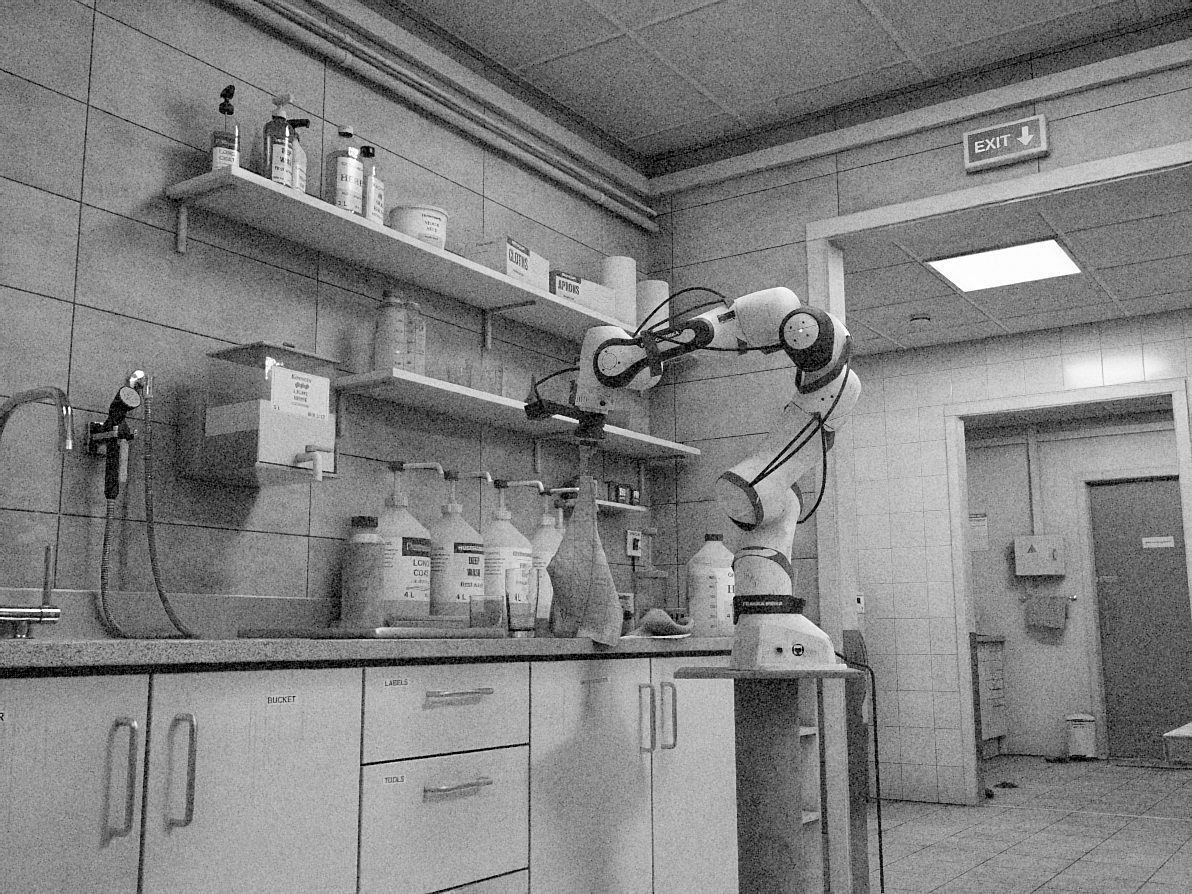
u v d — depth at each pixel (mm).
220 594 2411
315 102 2770
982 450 9368
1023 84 3312
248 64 2610
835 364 2209
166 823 1582
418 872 1970
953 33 3225
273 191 2365
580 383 2467
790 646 2185
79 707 1494
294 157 2552
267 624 2477
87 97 2264
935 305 5876
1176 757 1180
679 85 3520
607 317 3363
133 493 2265
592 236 3728
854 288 5582
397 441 2892
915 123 3481
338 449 2393
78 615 2122
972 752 6266
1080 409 8601
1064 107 3270
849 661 2229
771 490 2201
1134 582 8676
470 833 2087
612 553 3649
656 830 2599
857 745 3438
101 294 2249
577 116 3722
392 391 2759
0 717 1408
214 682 1667
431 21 3159
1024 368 6389
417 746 1997
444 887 2019
